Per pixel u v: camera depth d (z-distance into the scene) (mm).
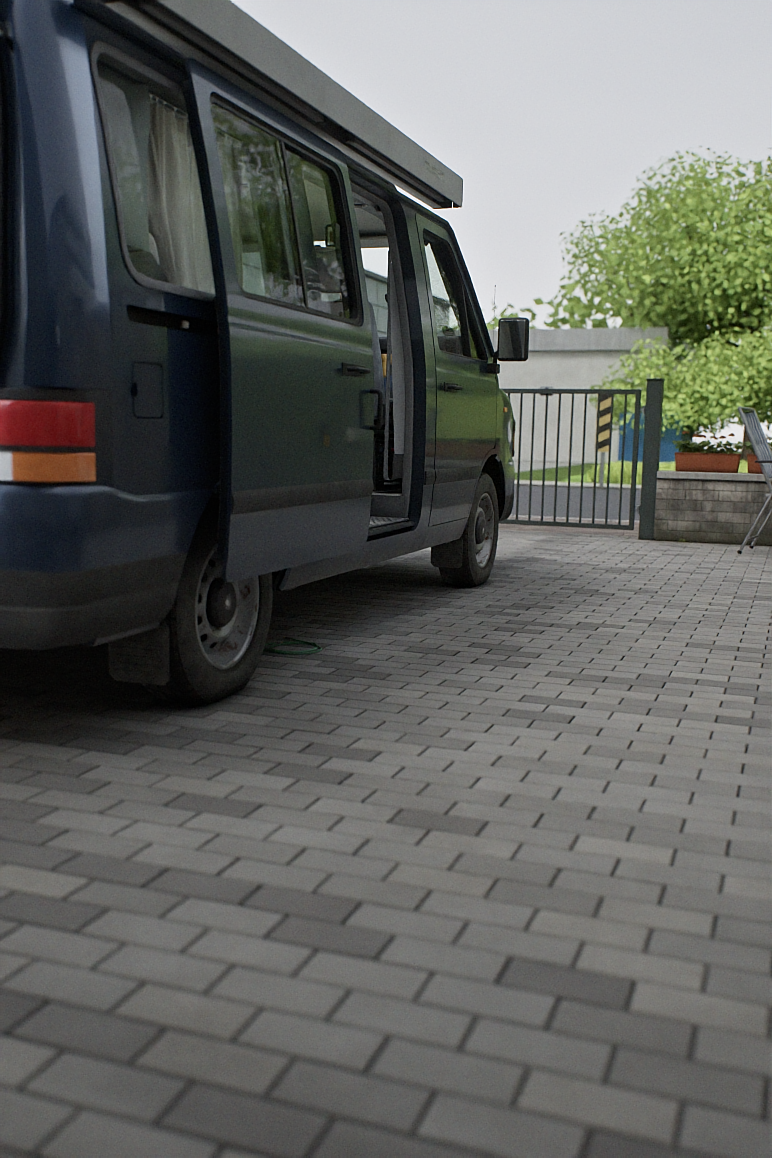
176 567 3045
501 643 4505
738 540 8810
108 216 2708
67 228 2574
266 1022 1610
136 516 2825
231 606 3486
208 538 3288
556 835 2376
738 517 8789
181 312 2997
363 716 3322
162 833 2342
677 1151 1346
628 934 1917
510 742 3079
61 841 2287
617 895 2077
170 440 2967
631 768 2866
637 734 3189
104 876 2113
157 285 2881
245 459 3165
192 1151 1325
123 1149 1327
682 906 2034
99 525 2681
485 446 5916
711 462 8856
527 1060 1530
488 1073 1497
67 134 2602
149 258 3028
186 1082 1463
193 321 3118
